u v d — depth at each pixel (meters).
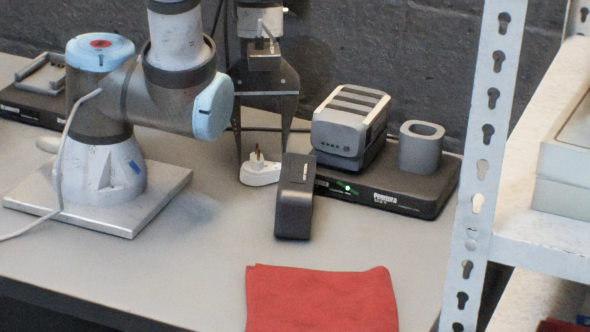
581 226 1.341
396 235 1.768
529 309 1.759
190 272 1.652
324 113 1.819
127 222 1.720
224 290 1.620
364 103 1.854
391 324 1.553
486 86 1.249
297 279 1.638
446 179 1.847
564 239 1.315
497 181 1.286
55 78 2.001
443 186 1.829
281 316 1.565
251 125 2.038
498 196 1.387
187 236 1.729
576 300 1.786
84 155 1.737
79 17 2.205
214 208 1.800
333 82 2.083
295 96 1.852
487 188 1.293
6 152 1.905
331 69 2.074
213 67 1.649
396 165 1.874
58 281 1.612
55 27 2.231
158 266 1.659
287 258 1.697
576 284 1.823
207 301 1.596
